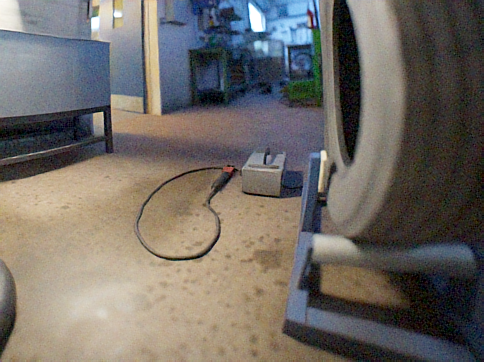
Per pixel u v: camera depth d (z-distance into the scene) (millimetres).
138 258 414
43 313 200
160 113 2543
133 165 1107
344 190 244
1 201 584
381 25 173
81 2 1819
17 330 151
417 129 117
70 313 214
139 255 427
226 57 3288
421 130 114
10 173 836
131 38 2909
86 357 134
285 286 254
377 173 150
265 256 368
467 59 91
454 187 81
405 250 138
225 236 487
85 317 211
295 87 2703
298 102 2404
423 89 119
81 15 1806
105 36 3304
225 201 692
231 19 5063
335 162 416
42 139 1339
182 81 3058
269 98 3095
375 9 183
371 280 185
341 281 214
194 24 3609
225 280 314
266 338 153
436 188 93
